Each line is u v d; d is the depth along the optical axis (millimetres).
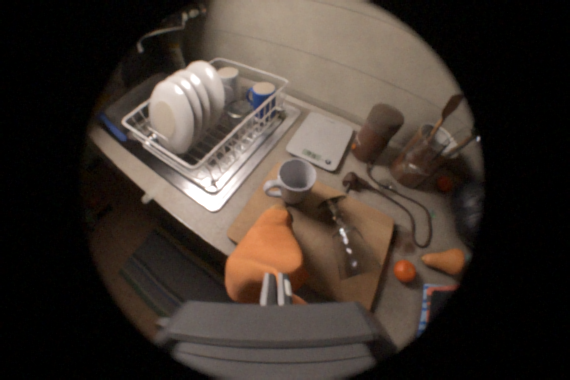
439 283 384
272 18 494
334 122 621
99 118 572
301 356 59
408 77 431
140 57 697
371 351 64
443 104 423
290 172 435
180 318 73
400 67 424
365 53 447
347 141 579
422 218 474
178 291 1055
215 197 472
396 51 400
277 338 66
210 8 547
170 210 448
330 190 478
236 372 51
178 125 436
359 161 562
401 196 504
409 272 366
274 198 458
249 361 56
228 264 232
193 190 478
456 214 431
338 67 517
